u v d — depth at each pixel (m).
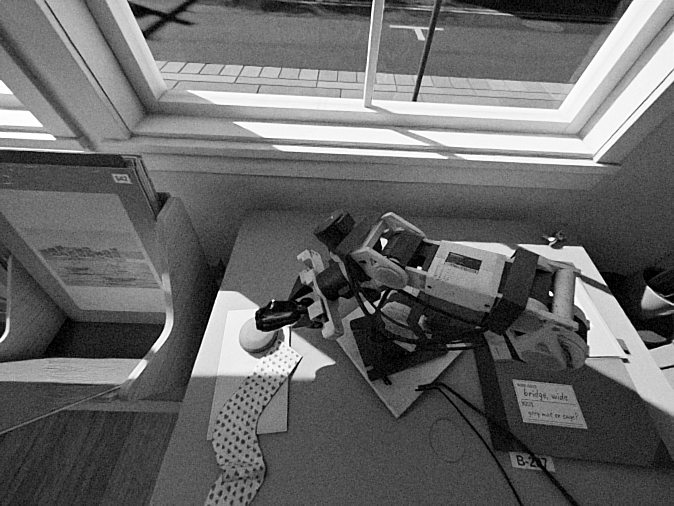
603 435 0.490
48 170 0.545
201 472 0.444
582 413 0.510
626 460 0.470
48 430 1.073
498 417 0.500
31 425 1.080
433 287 0.327
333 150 0.679
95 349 0.791
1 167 0.542
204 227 0.966
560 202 0.834
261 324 0.458
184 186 0.809
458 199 0.832
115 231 0.635
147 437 1.073
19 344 0.716
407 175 0.744
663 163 0.713
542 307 0.264
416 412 0.508
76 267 0.704
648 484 0.459
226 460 0.450
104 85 0.588
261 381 0.521
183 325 0.688
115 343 0.803
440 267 0.322
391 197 0.831
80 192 0.574
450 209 0.868
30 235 0.643
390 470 0.455
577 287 0.671
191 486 0.433
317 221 0.783
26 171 0.546
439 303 0.412
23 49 0.528
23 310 0.722
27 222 0.621
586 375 0.551
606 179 0.759
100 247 0.664
